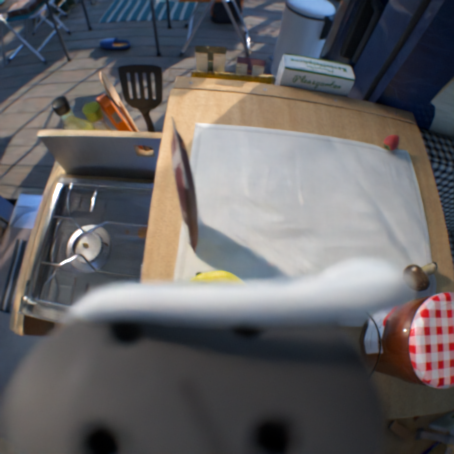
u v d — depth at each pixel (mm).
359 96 499
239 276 317
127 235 509
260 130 400
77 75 1850
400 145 409
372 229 347
